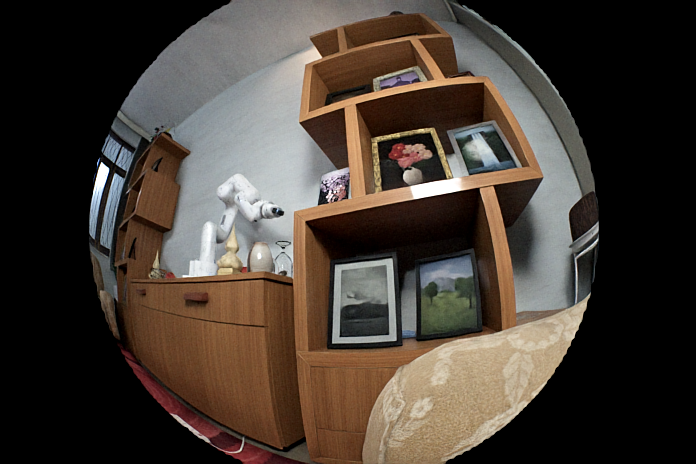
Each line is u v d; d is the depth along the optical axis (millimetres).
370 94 753
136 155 2251
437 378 150
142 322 941
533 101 922
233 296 707
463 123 834
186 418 506
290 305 780
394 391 159
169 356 771
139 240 1494
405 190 607
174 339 778
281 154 1444
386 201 617
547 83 557
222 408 600
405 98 735
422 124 860
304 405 524
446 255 704
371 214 670
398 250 1015
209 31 1294
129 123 1920
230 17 1215
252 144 1599
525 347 130
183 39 1169
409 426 120
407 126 874
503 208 663
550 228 768
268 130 1580
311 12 1429
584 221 405
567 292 641
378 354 511
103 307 818
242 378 610
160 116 2231
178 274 1536
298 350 582
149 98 1809
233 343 658
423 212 673
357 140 710
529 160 495
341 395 506
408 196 600
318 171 1293
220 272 817
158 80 1609
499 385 109
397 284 658
